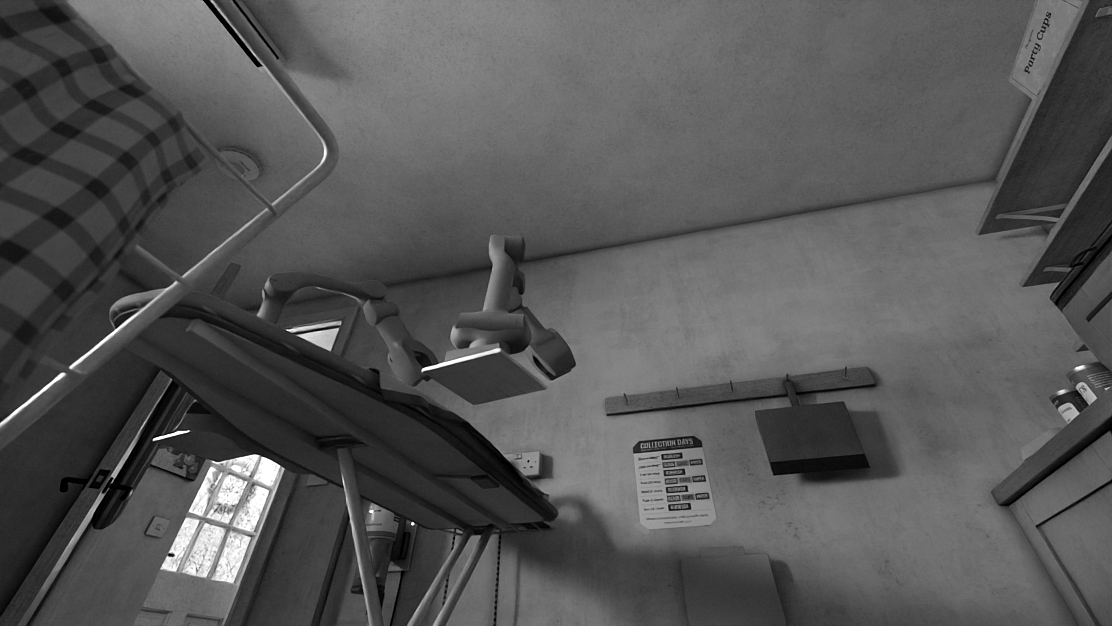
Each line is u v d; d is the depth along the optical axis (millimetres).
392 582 1578
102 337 2342
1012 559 1246
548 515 1337
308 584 1640
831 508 1416
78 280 355
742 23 1571
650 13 1546
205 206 2146
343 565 1653
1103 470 969
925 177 2046
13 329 310
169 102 462
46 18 379
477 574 1532
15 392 324
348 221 2219
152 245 2330
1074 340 1558
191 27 1571
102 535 2105
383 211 2174
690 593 1321
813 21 1567
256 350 684
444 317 2315
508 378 815
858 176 2040
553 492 1643
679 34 1596
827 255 2011
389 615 1516
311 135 1877
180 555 2726
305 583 1645
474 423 1894
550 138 1892
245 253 2375
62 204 347
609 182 2057
